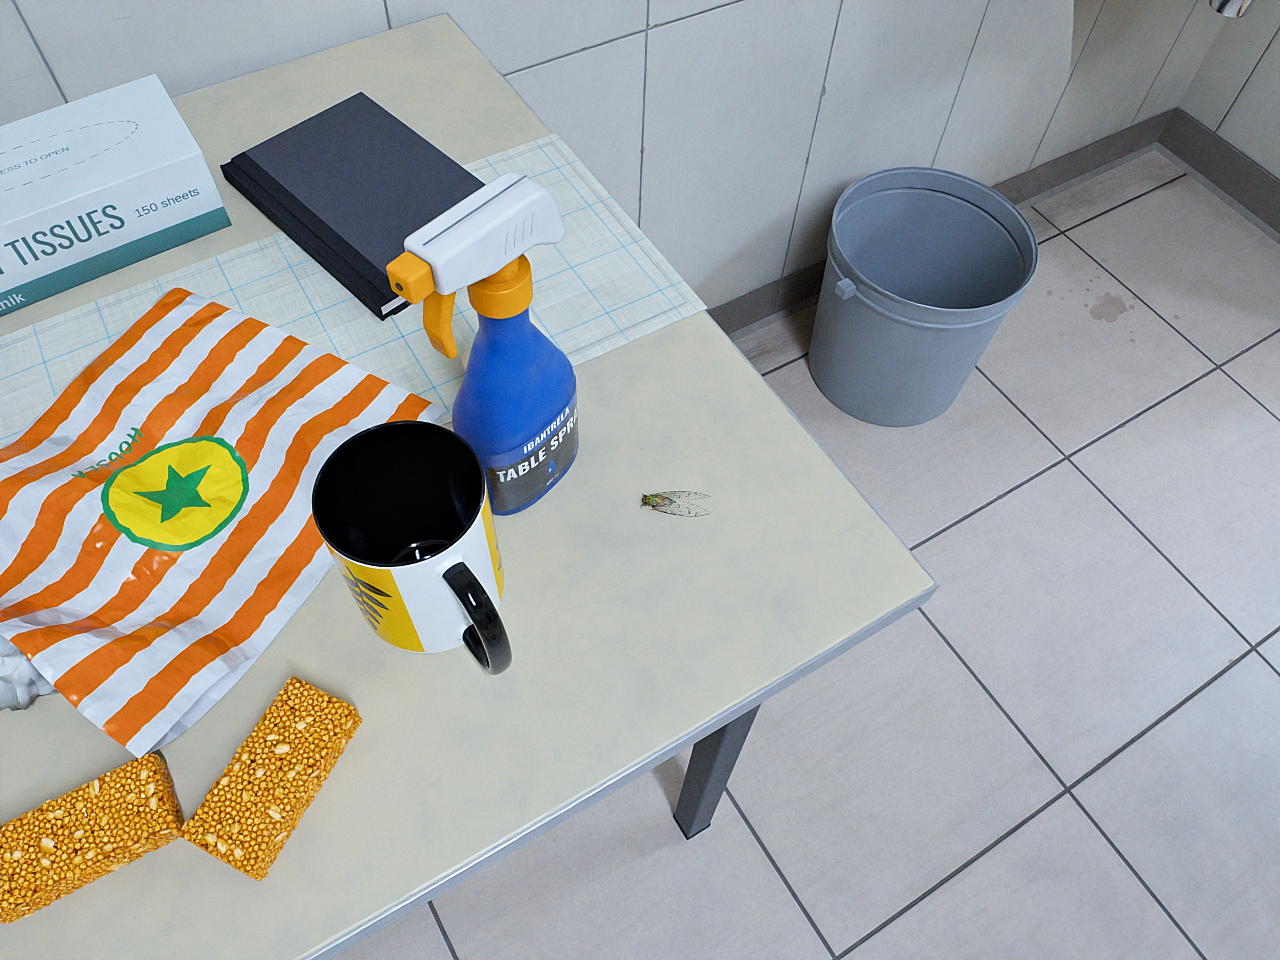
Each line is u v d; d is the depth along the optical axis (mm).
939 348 1381
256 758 484
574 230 733
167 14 780
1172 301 1750
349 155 751
